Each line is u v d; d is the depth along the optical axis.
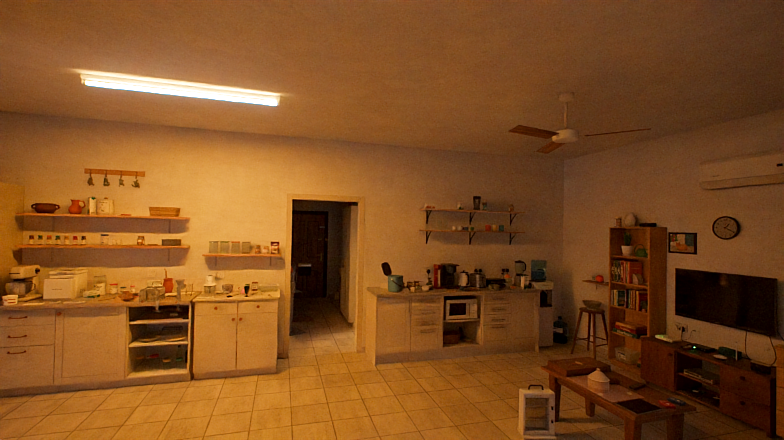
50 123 4.139
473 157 5.613
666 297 4.412
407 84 3.035
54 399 3.565
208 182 4.584
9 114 4.037
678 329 4.245
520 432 3.117
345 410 3.469
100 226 4.262
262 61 2.668
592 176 5.513
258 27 2.212
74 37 2.378
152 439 2.937
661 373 4.009
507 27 2.156
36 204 3.952
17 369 3.567
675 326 4.256
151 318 3.965
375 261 5.169
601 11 1.981
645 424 3.328
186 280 4.497
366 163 5.147
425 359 4.833
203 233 4.563
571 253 5.875
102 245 4.120
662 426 3.300
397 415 3.396
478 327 5.073
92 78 2.961
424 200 5.383
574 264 5.810
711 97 3.181
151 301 3.854
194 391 3.799
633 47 2.356
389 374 4.349
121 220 4.321
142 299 3.831
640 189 4.767
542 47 2.381
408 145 5.245
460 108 3.606
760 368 3.215
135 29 2.264
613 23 2.092
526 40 2.298
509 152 5.570
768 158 3.353
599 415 3.475
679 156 4.307
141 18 2.141
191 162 4.533
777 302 3.426
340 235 9.195
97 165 4.260
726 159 3.686
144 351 4.323
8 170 4.029
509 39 2.290
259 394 3.762
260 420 3.259
